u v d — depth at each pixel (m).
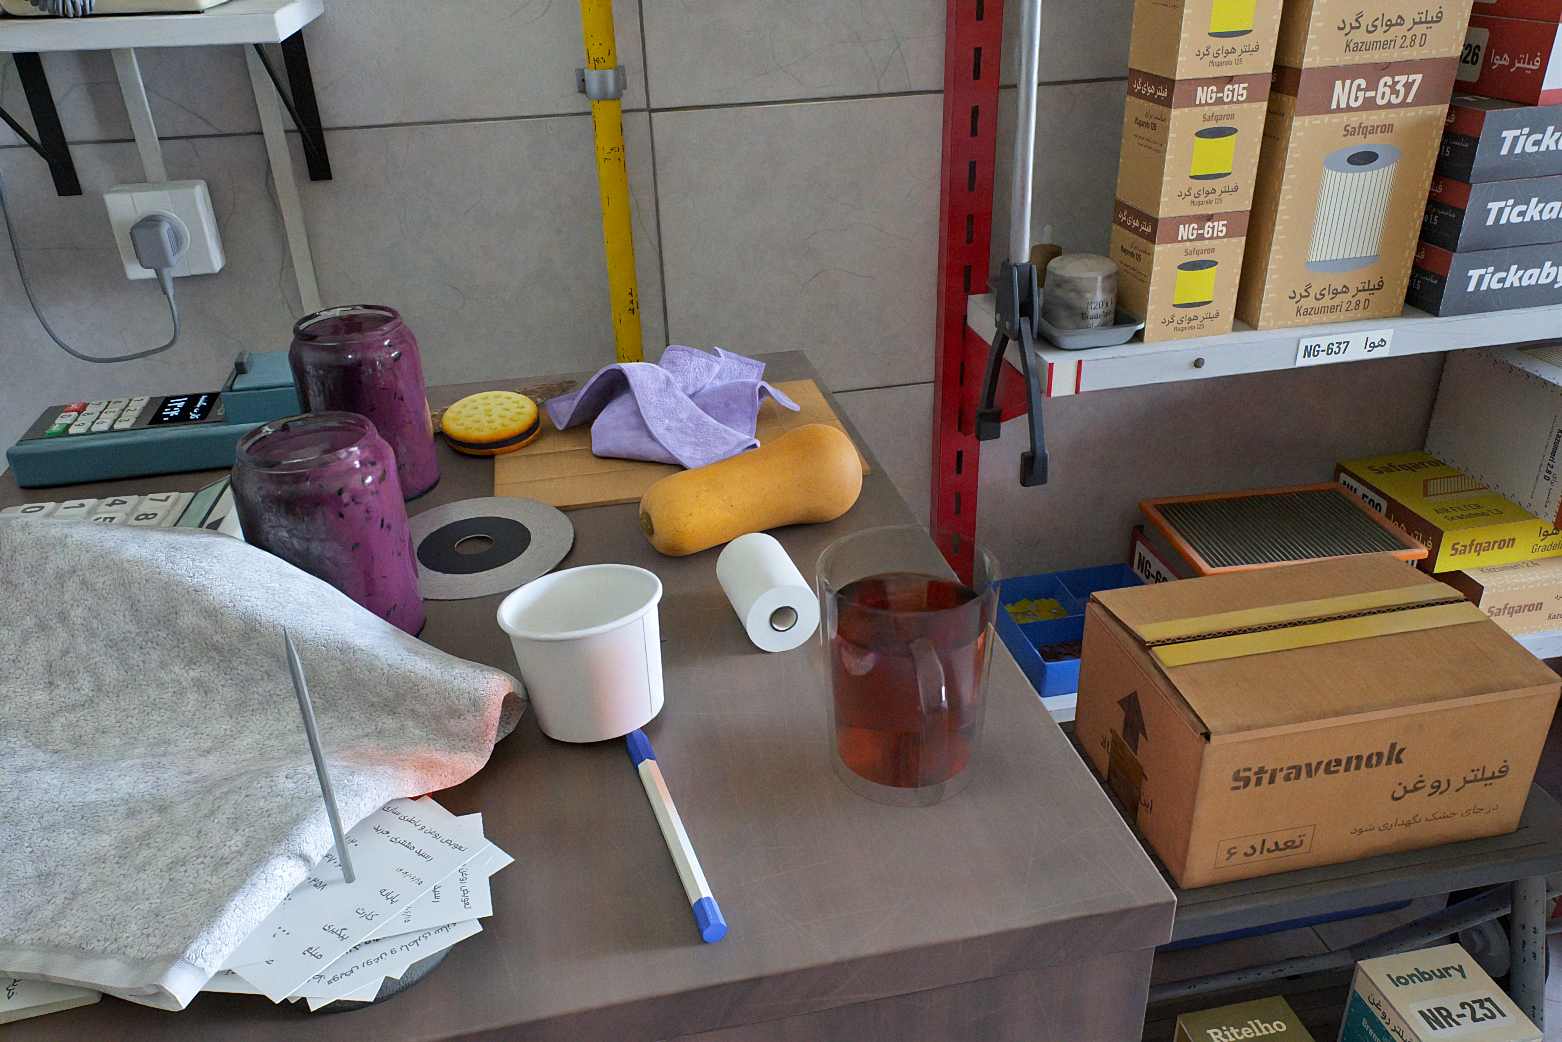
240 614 0.516
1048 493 1.364
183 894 0.419
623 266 1.108
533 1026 0.409
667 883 0.460
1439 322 1.090
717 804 0.499
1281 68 1.006
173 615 0.524
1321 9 0.960
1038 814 0.488
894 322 1.232
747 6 1.068
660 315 1.179
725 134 1.114
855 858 0.469
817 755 0.525
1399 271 1.082
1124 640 0.867
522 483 0.770
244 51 1.000
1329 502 1.358
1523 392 1.278
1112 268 1.045
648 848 0.478
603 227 1.100
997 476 1.340
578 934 0.439
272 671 0.526
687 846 0.467
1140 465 1.372
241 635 0.518
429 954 0.406
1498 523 1.271
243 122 1.030
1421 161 1.038
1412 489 1.346
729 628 0.618
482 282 1.130
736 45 1.080
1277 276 1.060
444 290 1.126
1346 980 1.021
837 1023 0.445
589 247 1.135
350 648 0.509
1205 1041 0.871
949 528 1.327
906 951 0.430
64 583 0.544
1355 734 0.789
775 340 1.215
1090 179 1.206
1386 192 1.044
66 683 0.547
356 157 1.059
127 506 0.726
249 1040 0.405
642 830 0.487
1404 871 0.837
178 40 0.788
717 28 1.071
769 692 0.567
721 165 1.126
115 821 0.466
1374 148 1.023
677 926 0.441
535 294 1.145
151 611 0.526
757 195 1.145
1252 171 1.011
